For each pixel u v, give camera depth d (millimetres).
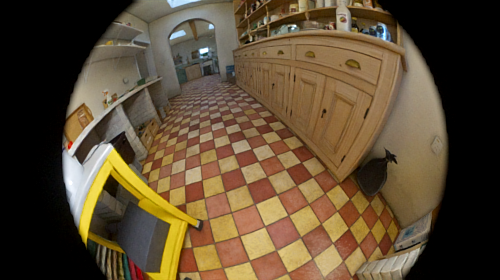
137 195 431
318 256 421
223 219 623
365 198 599
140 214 311
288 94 1035
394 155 407
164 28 1244
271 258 455
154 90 1620
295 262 422
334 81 532
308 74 703
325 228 531
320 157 904
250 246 510
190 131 1308
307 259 423
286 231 558
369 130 427
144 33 883
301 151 983
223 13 1623
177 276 322
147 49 1405
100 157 98
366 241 383
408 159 313
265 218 623
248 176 837
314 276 339
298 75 804
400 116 327
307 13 433
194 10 1228
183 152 1050
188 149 1076
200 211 653
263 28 1107
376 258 256
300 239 513
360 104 432
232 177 836
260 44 1070
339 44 354
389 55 136
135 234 239
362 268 244
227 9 1547
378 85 281
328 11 303
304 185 756
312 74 669
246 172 862
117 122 590
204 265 413
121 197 402
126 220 267
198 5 1136
